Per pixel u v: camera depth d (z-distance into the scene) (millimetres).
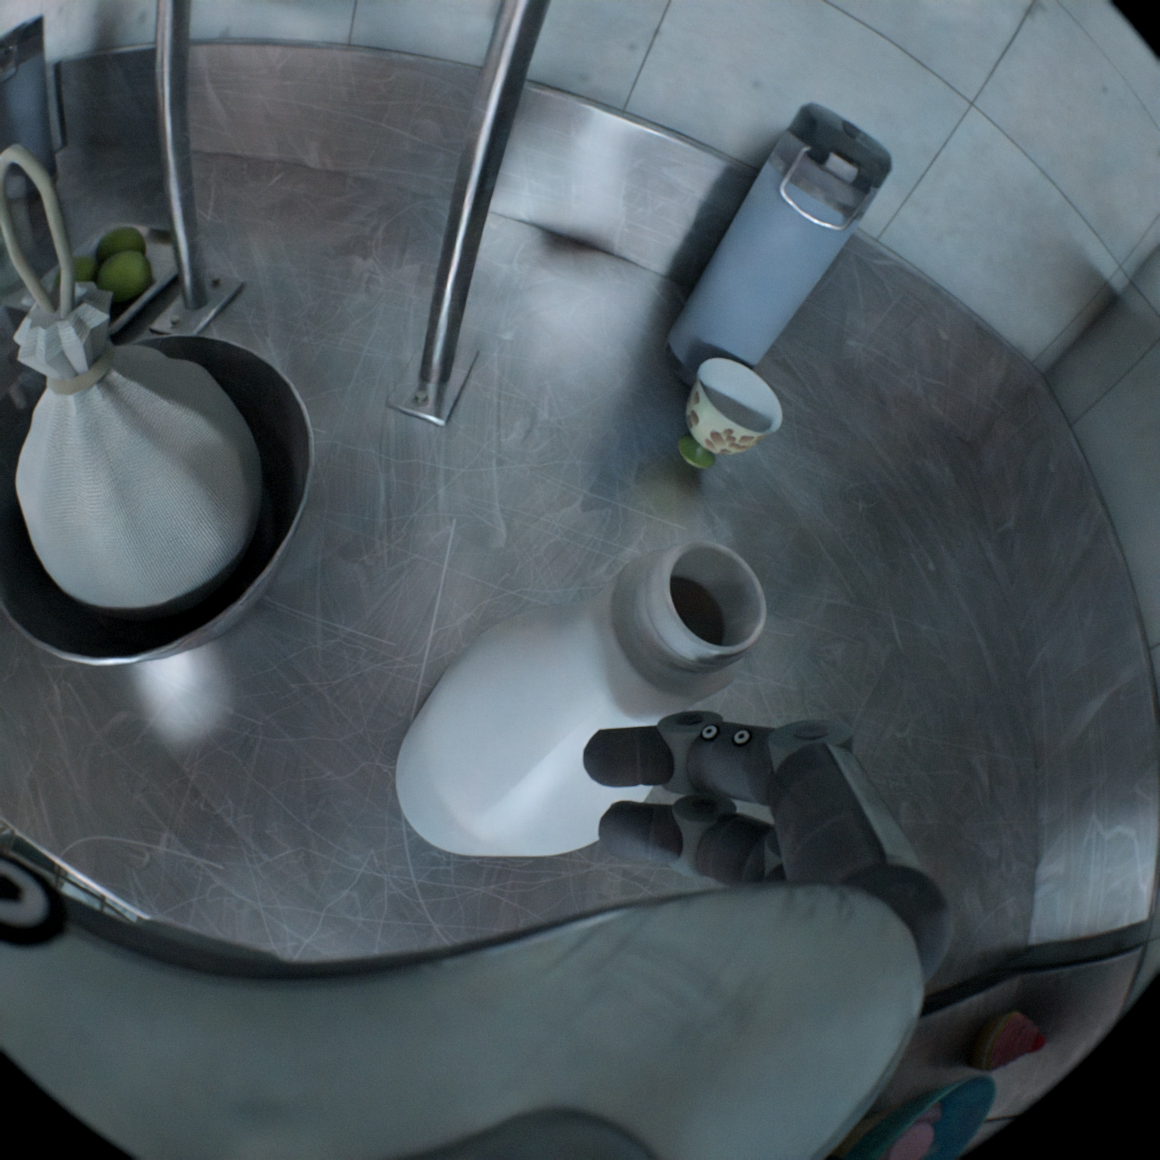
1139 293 323
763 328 381
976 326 469
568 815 131
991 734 357
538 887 229
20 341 120
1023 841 305
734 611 116
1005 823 312
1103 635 325
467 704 142
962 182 371
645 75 393
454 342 340
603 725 124
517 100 207
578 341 443
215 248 392
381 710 255
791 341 560
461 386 372
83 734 194
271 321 365
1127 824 211
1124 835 209
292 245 418
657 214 489
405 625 282
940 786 316
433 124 445
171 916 165
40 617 178
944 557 454
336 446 326
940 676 372
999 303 458
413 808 188
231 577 263
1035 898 270
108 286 312
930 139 351
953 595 430
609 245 531
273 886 193
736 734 80
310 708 245
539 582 319
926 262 460
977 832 301
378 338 384
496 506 337
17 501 195
